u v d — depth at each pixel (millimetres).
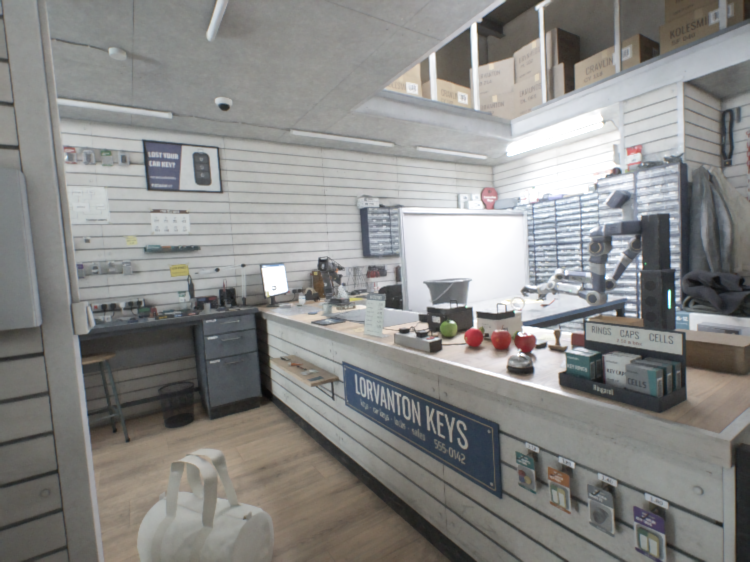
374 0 1823
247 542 1413
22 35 907
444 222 3138
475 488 1336
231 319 3061
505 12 4967
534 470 1079
